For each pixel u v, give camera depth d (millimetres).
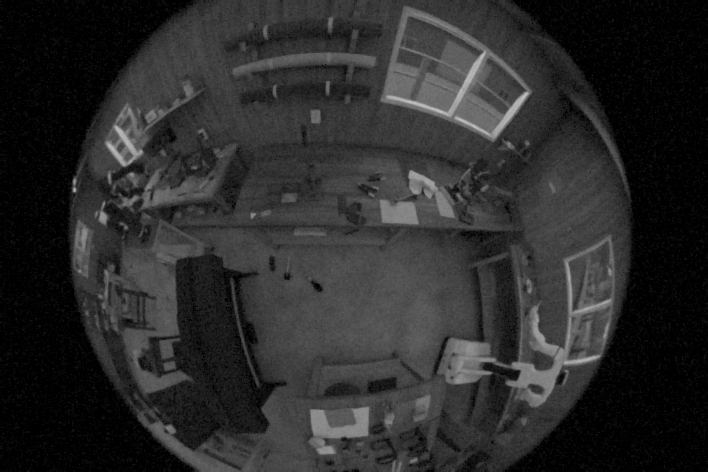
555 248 750
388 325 1469
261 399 751
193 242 1525
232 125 912
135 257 1122
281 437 693
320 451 337
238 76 496
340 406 548
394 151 1333
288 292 1500
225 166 996
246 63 474
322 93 746
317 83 685
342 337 1383
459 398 1044
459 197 1197
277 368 1156
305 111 955
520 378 389
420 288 1655
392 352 1352
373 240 1588
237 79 561
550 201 798
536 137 717
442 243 1913
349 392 834
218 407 332
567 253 564
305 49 497
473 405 938
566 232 591
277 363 1181
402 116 1010
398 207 1074
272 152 1186
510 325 1227
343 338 1379
